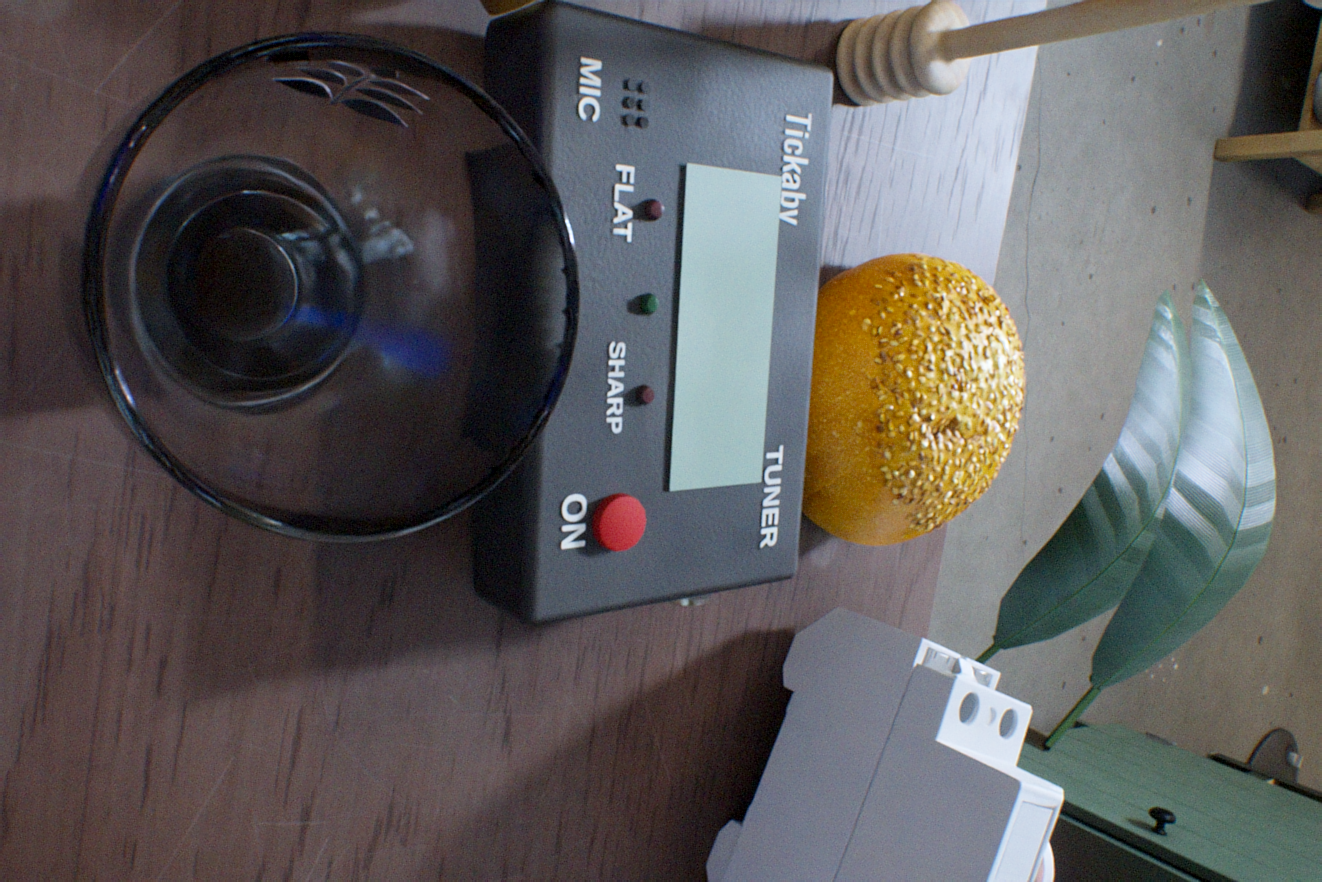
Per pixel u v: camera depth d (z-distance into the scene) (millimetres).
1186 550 389
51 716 164
